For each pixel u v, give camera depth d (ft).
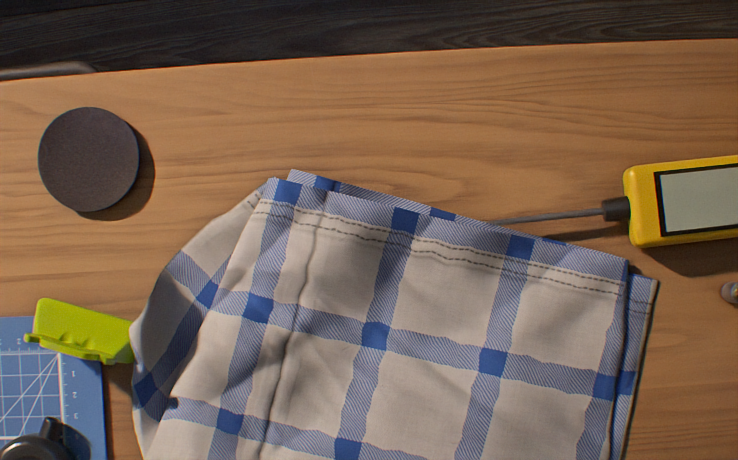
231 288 1.826
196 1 4.933
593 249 1.879
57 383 1.863
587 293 1.862
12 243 1.879
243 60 4.924
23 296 1.876
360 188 1.828
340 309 1.842
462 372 1.844
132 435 1.869
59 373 1.863
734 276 1.878
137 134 1.885
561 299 1.862
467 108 1.887
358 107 1.887
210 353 1.810
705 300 1.877
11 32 4.929
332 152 1.884
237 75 1.889
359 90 1.888
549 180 1.883
